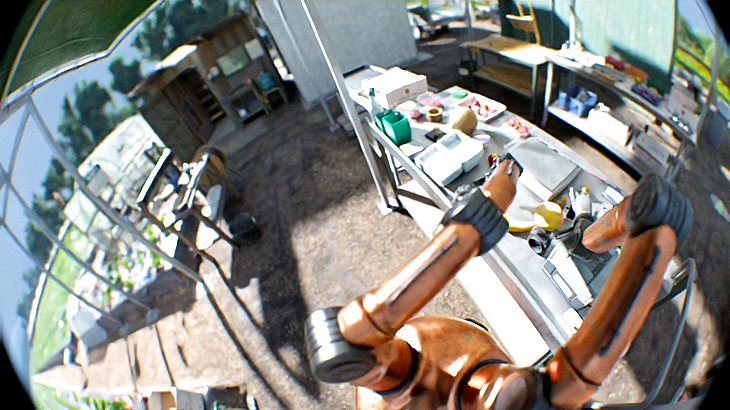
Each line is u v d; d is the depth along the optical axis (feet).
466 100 4.240
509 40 7.539
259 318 5.633
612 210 0.913
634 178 4.349
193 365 4.909
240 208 9.307
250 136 14.598
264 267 6.791
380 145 5.022
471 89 10.115
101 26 1.011
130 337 6.087
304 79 12.967
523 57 6.162
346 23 11.577
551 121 7.119
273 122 14.755
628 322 0.428
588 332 0.573
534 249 2.114
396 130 3.725
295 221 7.716
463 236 1.108
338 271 5.986
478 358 1.236
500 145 3.298
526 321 3.109
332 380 1.027
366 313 1.086
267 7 9.386
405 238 6.042
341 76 4.047
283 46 11.208
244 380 4.429
